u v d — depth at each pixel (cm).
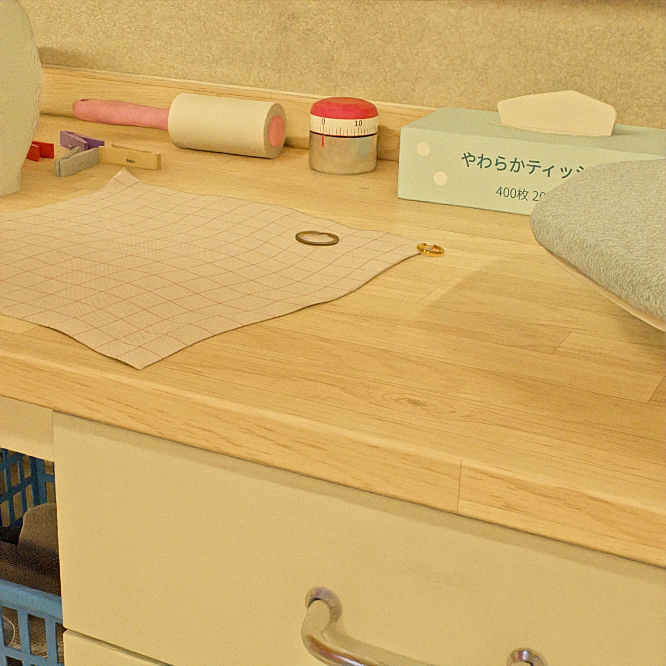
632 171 73.7
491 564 57.2
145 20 123.4
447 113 104.7
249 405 59.8
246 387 61.8
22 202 95.3
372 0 111.8
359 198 100.0
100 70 127.1
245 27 118.5
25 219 90.2
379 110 113.0
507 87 108.5
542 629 57.1
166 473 64.7
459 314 73.5
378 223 92.7
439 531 58.0
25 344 66.5
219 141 112.7
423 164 98.4
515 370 65.2
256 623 65.0
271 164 111.0
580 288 79.1
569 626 56.4
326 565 61.7
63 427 67.0
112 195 97.7
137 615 68.9
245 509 63.0
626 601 54.6
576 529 53.3
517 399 61.5
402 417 58.9
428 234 90.2
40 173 104.8
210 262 81.6
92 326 69.1
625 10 102.0
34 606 81.3
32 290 74.9
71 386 64.2
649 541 51.9
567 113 98.0
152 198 97.4
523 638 57.7
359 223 92.6
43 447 70.7
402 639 60.9
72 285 76.1
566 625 56.4
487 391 62.3
